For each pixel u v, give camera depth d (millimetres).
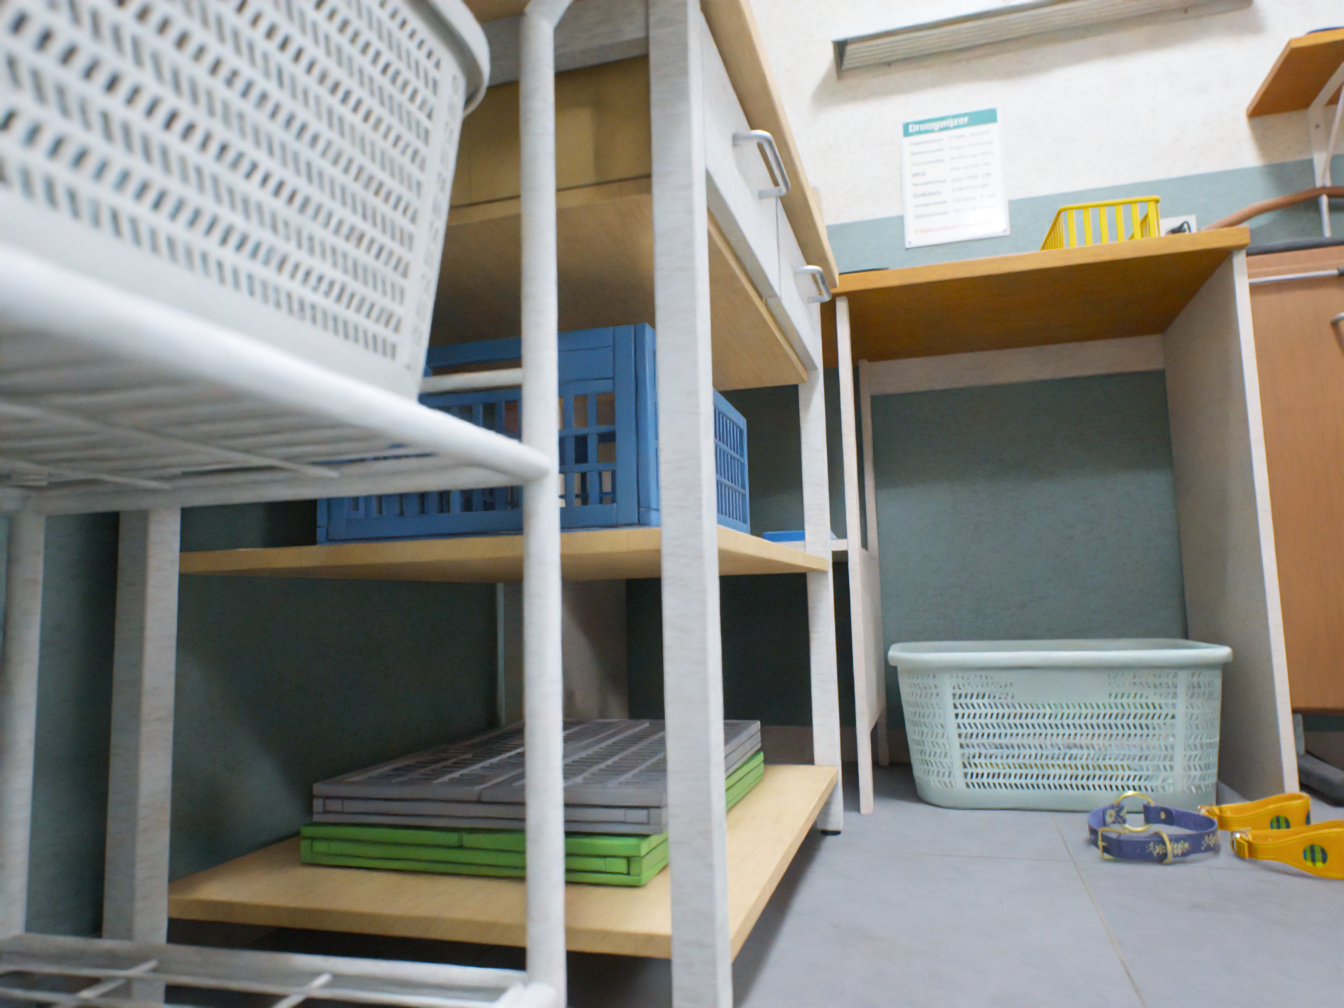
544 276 581
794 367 1296
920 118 2018
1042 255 1439
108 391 389
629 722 1264
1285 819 1211
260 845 990
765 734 1972
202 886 820
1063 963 843
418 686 1302
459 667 1414
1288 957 843
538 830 541
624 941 679
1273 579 1324
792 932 941
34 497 664
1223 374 1457
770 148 845
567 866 792
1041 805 1427
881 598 1942
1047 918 961
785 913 999
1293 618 1570
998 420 1912
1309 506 1580
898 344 1847
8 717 649
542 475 561
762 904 768
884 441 1973
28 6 285
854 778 1735
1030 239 1931
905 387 1952
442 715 1359
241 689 977
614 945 681
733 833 954
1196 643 1556
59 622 780
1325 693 1546
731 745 1064
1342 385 1585
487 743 1133
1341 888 1030
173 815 882
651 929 680
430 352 895
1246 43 1852
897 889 1070
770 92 880
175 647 814
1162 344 1821
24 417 447
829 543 1376
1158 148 1878
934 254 1983
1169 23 1897
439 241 542
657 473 862
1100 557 1832
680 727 647
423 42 507
